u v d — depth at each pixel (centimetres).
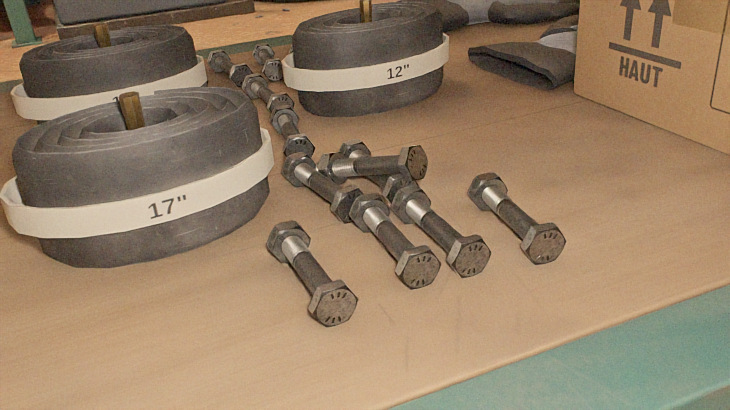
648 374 23.4
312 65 45.8
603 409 22.1
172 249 32.1
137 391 24.3
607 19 43.1
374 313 27.3
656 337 25.0
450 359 24.6
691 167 36.6
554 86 47.6
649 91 41.4
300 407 23.0
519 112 45.6
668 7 38.5
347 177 38.6
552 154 39.4
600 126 42.5
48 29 175.1
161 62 45.6
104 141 30.4
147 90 45.1
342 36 44.5
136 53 44.5
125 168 29.5
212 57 58.4
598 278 28.3
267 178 35.9
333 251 31.7
